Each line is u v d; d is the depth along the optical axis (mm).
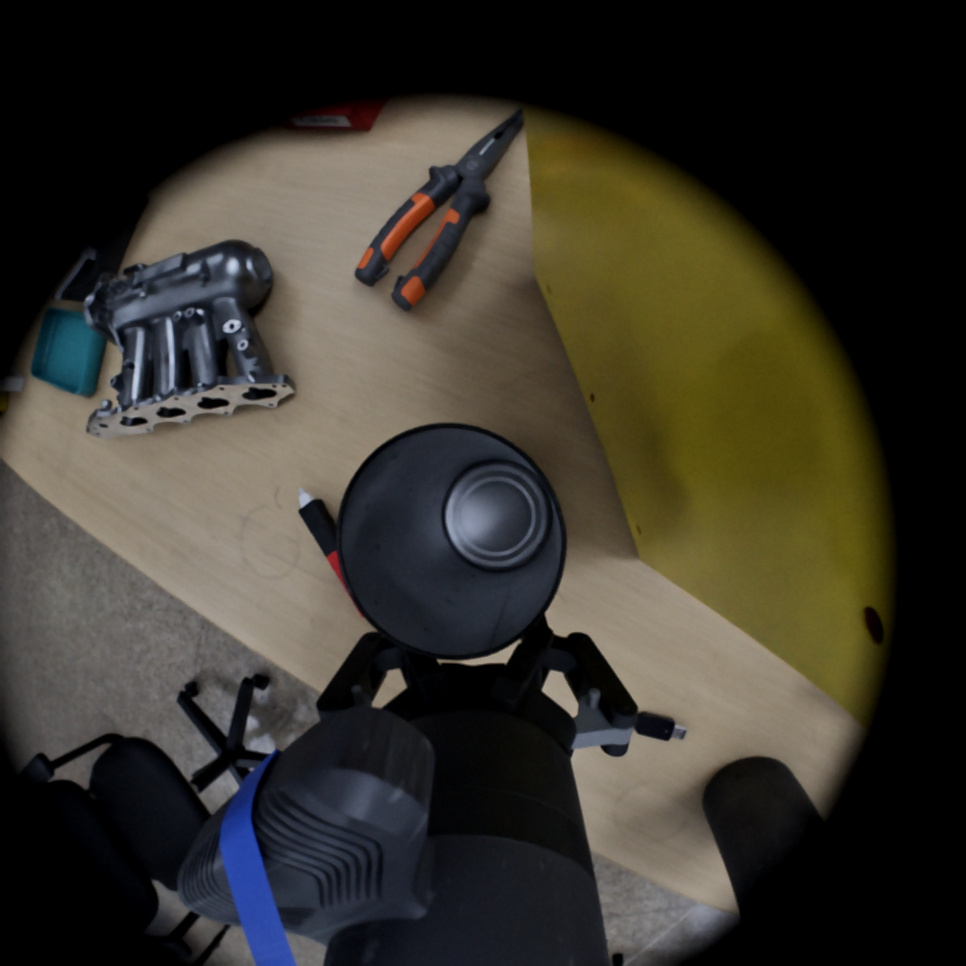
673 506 199
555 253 225
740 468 118
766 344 82
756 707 330
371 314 359
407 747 75
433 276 319
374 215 341
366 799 65
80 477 498
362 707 79
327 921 87
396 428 372
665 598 337
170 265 327
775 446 95
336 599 421
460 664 196
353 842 69
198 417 428
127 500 479
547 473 345
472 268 329
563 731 155
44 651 1832
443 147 313
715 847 360
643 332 152
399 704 173
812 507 87
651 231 109
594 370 253
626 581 343
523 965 70
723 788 328
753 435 103
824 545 87
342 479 396
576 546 349
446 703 164
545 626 217
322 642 435
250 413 410
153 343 369
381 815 65
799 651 114
